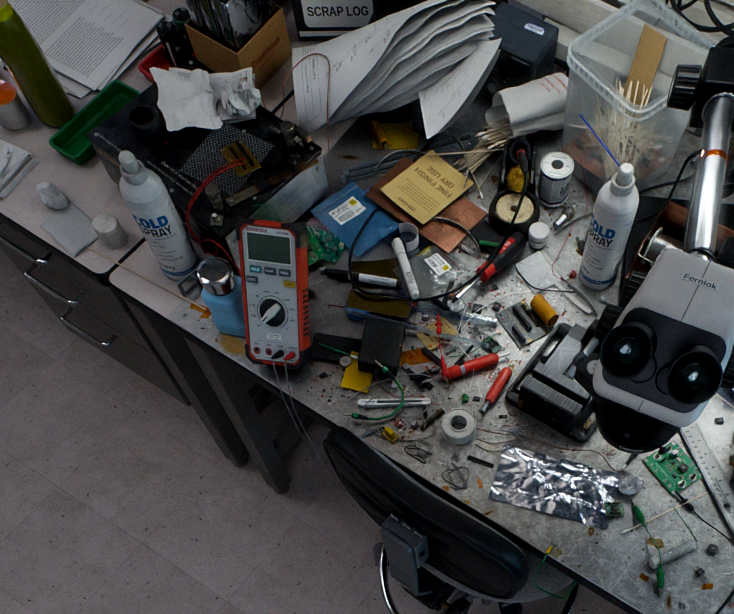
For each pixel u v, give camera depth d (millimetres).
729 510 1057
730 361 753
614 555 1037
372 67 1184
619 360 653
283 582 1883
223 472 1994
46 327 2152
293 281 1046
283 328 1081
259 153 1183
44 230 1234
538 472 1084
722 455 1093
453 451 1096
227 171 1169
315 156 1186
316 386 1136
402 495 932
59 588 1877
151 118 1194
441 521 917
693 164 1287
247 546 1918
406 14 1168
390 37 1161
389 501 958
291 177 1170
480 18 1183
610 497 1069
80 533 1930
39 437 2028
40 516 1946
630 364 649
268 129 1199
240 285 1104
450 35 1180
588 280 1187
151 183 1058
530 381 1068
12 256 1566
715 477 1076
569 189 1271
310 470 1996
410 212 1229
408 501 930
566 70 1334
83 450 2015
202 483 1982
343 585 1880
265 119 1206
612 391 740
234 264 1164
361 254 1224
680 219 1126
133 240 1230
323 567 1897
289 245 1024
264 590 1875
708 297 696
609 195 1050
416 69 1204
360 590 1875
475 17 1186
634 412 859
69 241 1221
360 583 1882
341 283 1204
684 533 1049
